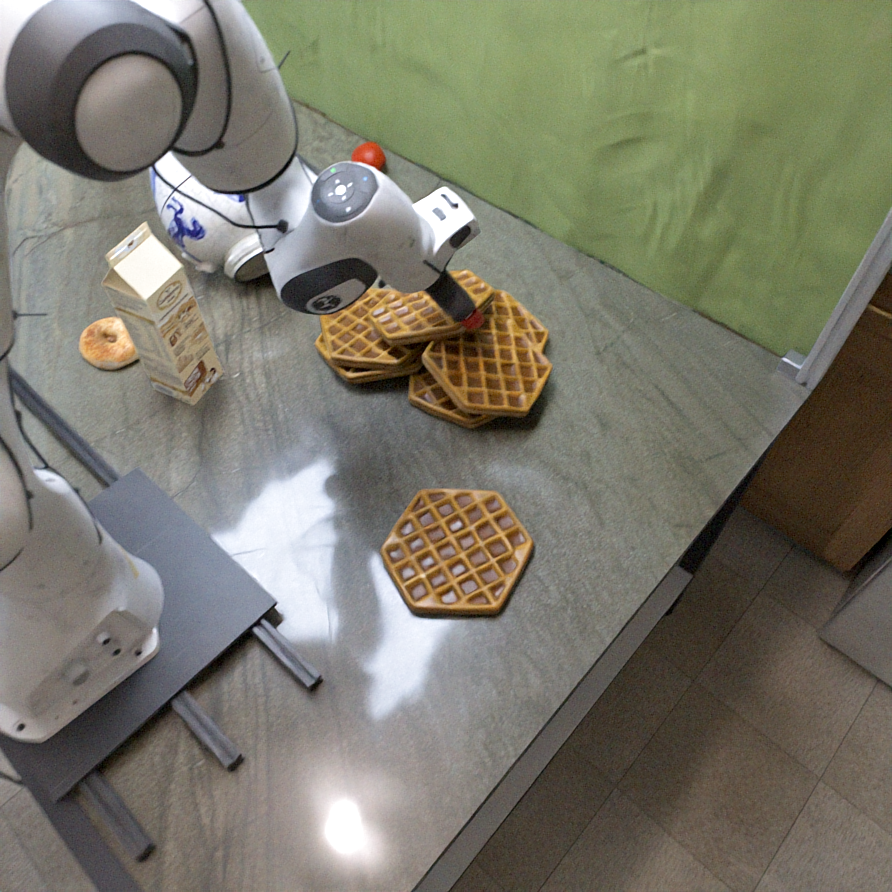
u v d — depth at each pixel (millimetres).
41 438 1046
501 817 1291
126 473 1008
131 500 951
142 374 1117
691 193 1051
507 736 795
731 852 1456
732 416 1052
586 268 1246
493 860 1453
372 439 1037
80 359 1137
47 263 1274
